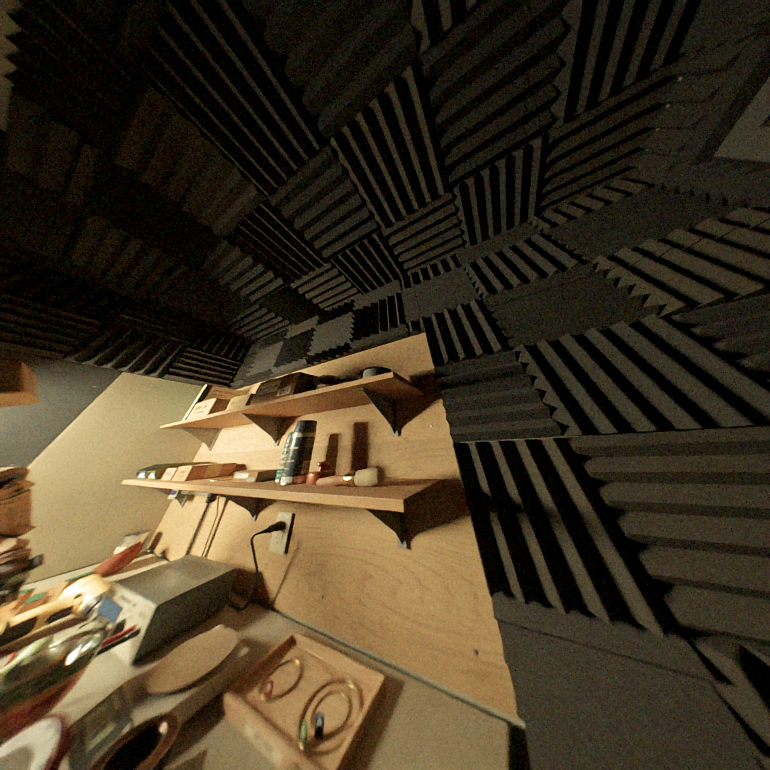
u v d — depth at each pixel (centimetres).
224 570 50.7
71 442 76.8
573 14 40.7
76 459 76.4
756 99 40.1
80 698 31.1
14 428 68.8
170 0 37.4
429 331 70.5
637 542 28.8
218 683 30.7
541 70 46.9
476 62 44.9
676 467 29.5
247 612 46.5
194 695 28.7
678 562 25.8
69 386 80.8
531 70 47.5
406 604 37.0
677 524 27.4
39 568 64.3
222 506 74.7
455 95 50.5
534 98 51.0
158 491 90.5
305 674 32.6
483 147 59.1
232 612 46.8
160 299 107.8
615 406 37.2
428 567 38.3
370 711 27.3
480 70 46.7
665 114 52.2
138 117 49.9
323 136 55.9
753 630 21.2
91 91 47.3
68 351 83.2
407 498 29.8
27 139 53.3
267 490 42.0
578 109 52.5
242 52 43.2
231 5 38.1
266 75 46.3
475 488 40.7
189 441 105.2
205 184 62.9
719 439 28.8
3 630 40.2
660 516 29.0
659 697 22.0
